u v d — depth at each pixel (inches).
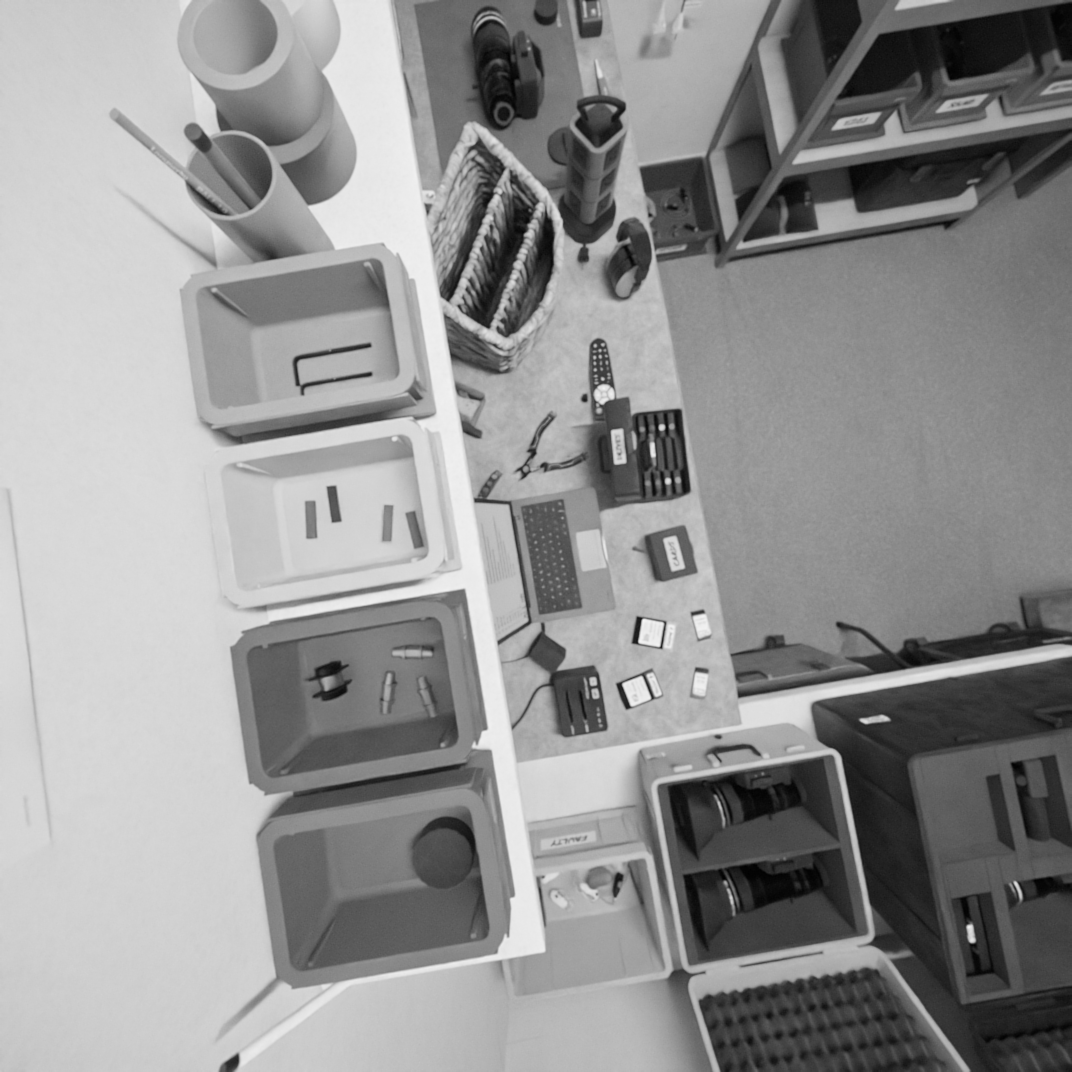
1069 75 50.38
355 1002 17.93
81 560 10.23
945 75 48.57
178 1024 10.64
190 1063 10.77
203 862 12.07
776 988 34.92
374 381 16.46
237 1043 12.17
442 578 16.38
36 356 10.01
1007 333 74.11
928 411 73.64
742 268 74.78
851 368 74.00
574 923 41.53
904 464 73.30
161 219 14.60
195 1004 11.15
